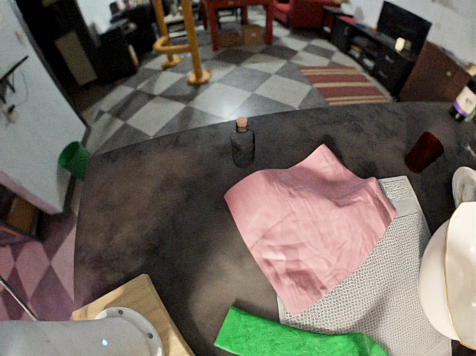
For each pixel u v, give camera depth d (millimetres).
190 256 272
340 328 202
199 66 1705
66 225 1056
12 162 631
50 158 984
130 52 1978
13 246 923
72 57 1609
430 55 1018
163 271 259
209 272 259
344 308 216
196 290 246
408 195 302
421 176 326
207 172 347
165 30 1734
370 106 444
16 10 392
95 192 333
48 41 3945
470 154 357
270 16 1949
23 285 769
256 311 229
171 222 300
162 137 399
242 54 2150
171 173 349
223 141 384
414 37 1174
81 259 262
